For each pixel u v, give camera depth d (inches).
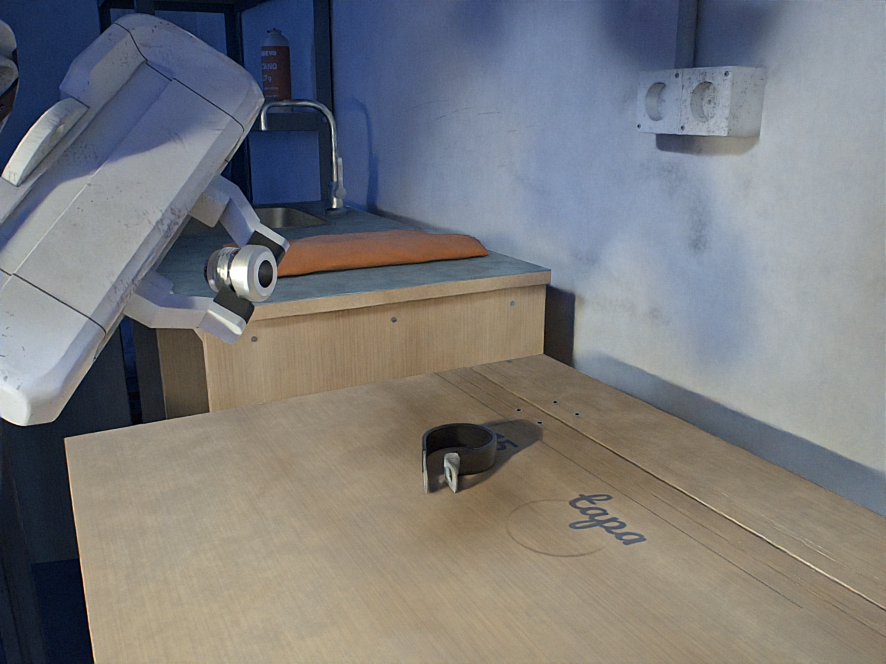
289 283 34.10
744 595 17.39
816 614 16.69
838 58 26.33
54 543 61.30
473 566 18.57
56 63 109.39
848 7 25.72
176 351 44.96
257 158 95.39
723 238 32.04
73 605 67.74
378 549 19.28
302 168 80.15
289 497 21.83
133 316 12.85
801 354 29.38
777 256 29.76
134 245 12.25
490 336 36.96
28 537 60.62
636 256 36.93
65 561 74.38
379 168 62.55
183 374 45.50
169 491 22.12
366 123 63.69
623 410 28.17
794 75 27.97
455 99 50.20
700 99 30.46
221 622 16.47
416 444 25.29
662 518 20.70
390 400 29.06
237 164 99.07
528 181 44.11
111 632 16.09
